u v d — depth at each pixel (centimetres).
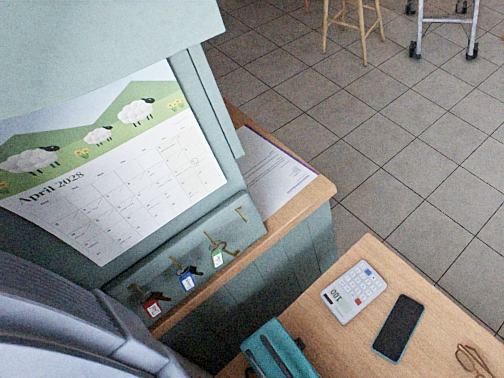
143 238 63.3
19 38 28.7
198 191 67.3
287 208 96.5
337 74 273.4
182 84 55.2
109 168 52.5
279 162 105.4
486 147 237.7
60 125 45.4
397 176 219.2
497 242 196.5
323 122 242.7
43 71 30.3
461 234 198.1
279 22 309.5
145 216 61.3
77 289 51.4
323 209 105.8
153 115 53.4
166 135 56.7
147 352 55.2
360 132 239.3
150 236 65.3
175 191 63.4
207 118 61.6
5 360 39.0
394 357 89.1
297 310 95.4
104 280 62.8
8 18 28.0
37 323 40.7
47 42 29.6
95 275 61.0
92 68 32.3
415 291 100.0
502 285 182.4
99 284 62.5
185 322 85.0
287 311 95.1
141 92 50.4
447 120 250.8
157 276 71.6
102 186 53.1
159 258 67.0
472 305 175.6
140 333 56.9
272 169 103.8
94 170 51.1
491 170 226.3
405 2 341.3
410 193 212.3
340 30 307.8
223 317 96.1
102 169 51.8
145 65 35.5
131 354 52.9
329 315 95.1
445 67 286.2
